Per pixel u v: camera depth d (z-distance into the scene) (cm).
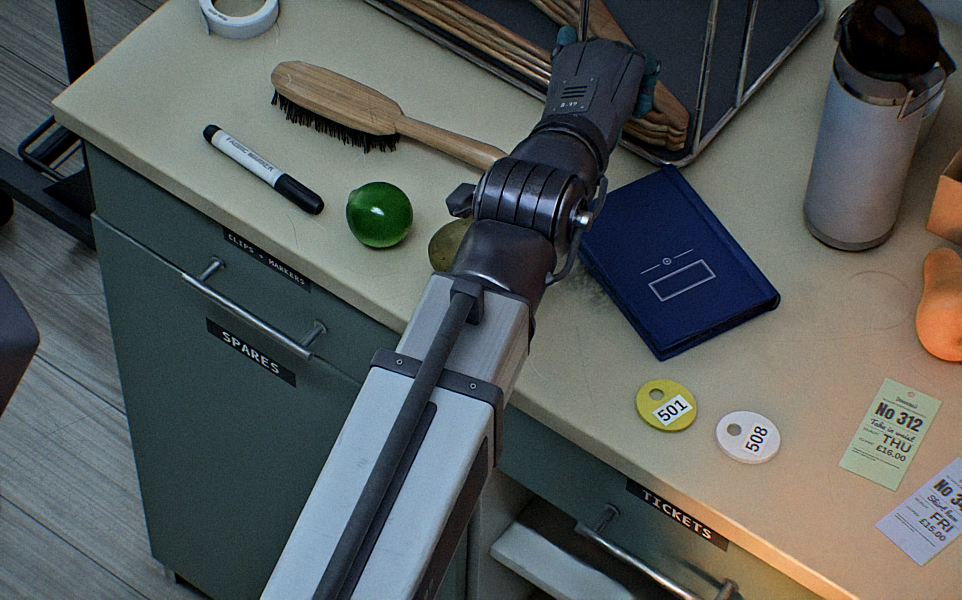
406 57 218.2
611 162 211.0
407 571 157.7
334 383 219.5
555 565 229.9
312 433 229.8
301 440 232.4
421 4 217.8
